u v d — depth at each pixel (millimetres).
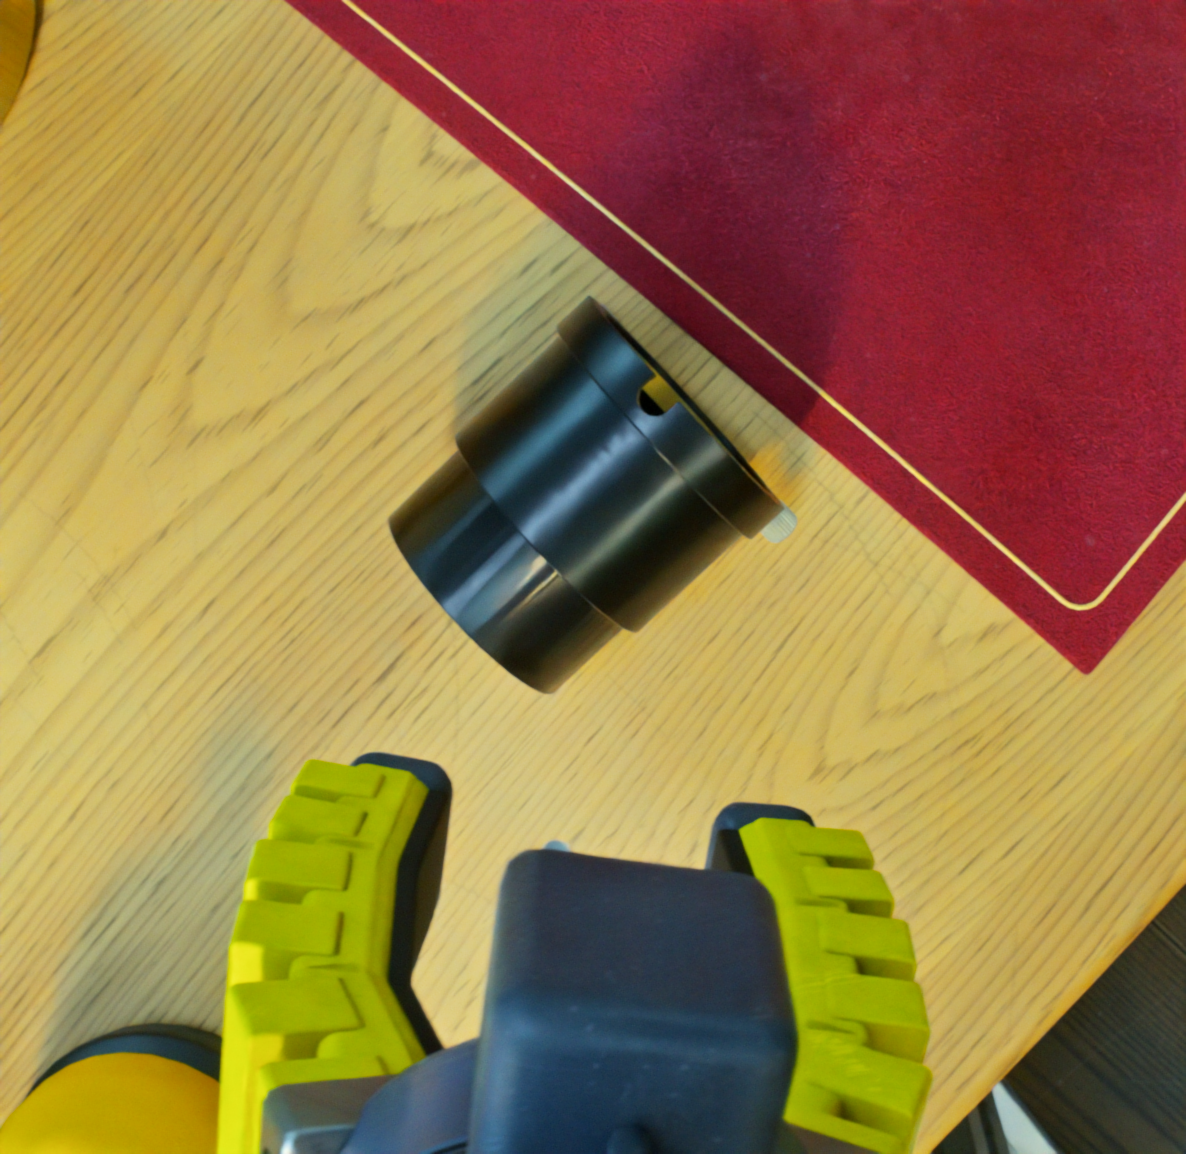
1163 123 401
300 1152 165
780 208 412
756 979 139
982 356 405
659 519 365
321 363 429
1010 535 403
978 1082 404
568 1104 134
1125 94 403
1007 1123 1082
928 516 406
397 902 212
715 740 414
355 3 427
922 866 407
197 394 433
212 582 431
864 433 408
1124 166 402
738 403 416
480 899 420
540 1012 132
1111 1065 1210
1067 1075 1213
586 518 363
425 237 427
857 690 410
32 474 438
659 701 416
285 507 429
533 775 419
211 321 433
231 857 428
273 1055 182
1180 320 399
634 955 139
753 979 139
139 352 436
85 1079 393
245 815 428
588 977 136
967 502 405
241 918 200
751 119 414
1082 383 402
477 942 420
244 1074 182
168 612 432
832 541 412
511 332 423
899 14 410
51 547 437
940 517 405
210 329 433
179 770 431
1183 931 1207
